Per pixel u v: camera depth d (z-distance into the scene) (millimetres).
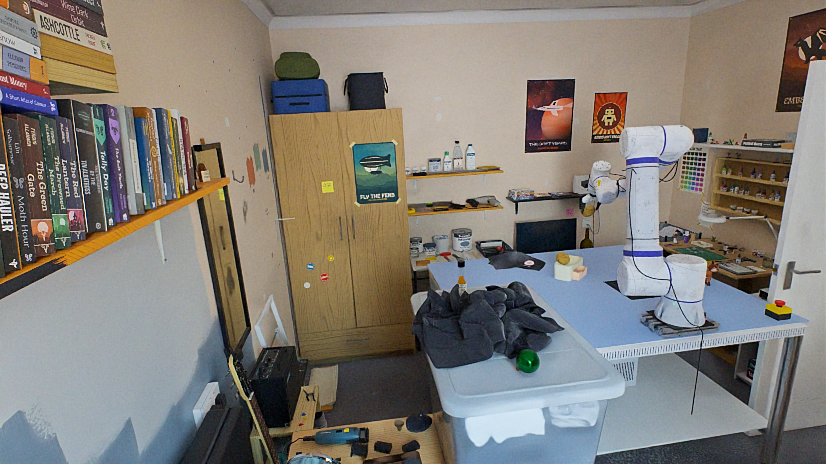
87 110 672
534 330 1104
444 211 3527
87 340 882
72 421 820
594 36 3535
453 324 1144
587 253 3059
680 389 2506
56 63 643
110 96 1041
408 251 3201
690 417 2280
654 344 1864
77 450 827
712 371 3045
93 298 913
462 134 3602
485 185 3741
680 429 2200
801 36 2733
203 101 1685
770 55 2946
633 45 3595
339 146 2944
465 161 3664
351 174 3002
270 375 1831
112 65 790
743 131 3200
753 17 3046
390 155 3002
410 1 2958
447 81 3477
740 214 3199
